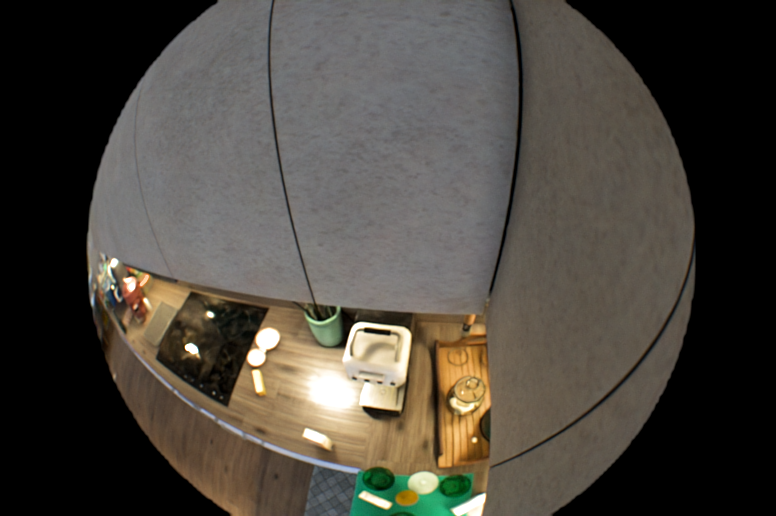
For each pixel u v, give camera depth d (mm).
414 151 299
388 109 271
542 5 86
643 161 65
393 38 215
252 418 692
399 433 692
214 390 746
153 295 1131
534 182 235
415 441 666
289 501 901
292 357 921
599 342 109
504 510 118
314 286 452
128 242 502
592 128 112
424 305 446
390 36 214
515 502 112
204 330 979
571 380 131
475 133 274
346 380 853
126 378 1123
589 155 125
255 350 917
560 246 181
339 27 207
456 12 180
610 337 98
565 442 103
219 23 164
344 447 649
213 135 298
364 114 277
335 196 346
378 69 242
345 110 276
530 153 239
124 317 918
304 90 262
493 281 454
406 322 663
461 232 355
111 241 549
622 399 64
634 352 70
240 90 257
